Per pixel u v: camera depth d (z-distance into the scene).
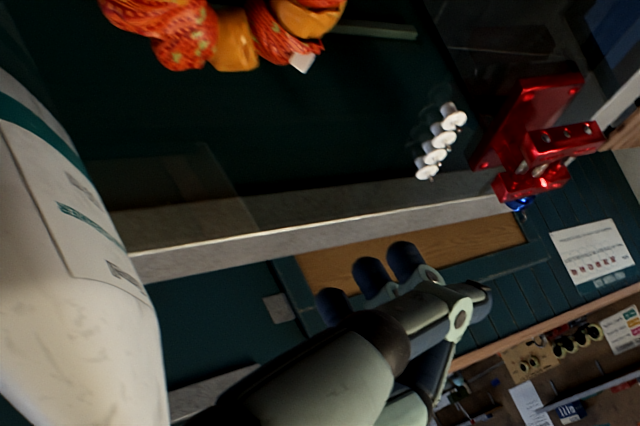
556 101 0.461
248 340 1.339
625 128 2.074
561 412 3.394
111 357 0.209
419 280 0.174
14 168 0.200
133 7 0.198
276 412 0.094
